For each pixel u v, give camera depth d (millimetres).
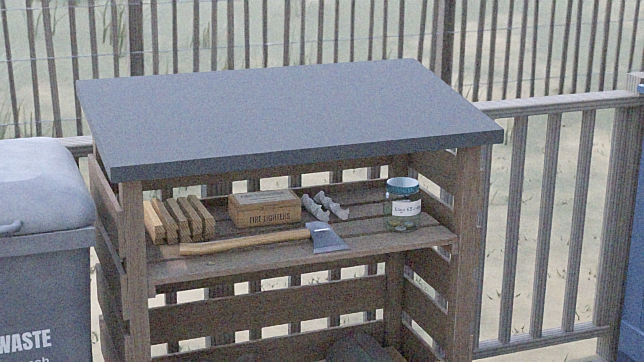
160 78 2476
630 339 3295
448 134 2273
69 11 5289
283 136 2203
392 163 2773
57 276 2003
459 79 6300
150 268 2230
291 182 2828
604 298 3390
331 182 2886
